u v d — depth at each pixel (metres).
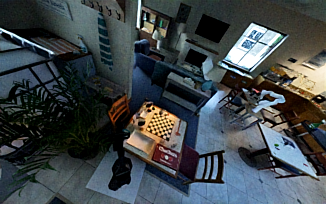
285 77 3.868
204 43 4.352
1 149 1.021
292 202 1.899
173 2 3.922
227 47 4.132
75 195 1.239
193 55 4.769
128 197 0.923
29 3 1.716
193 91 2.225
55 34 1.950
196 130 2.435
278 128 3.467
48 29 1.939
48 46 1.621
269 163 2.364
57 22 1.744
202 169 1.858
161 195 1.457
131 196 0.932
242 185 1.860
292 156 1.665
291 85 4.067
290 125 3.830
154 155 1.061
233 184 1.829
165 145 1.204
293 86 4.062
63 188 1.251
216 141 2.376
